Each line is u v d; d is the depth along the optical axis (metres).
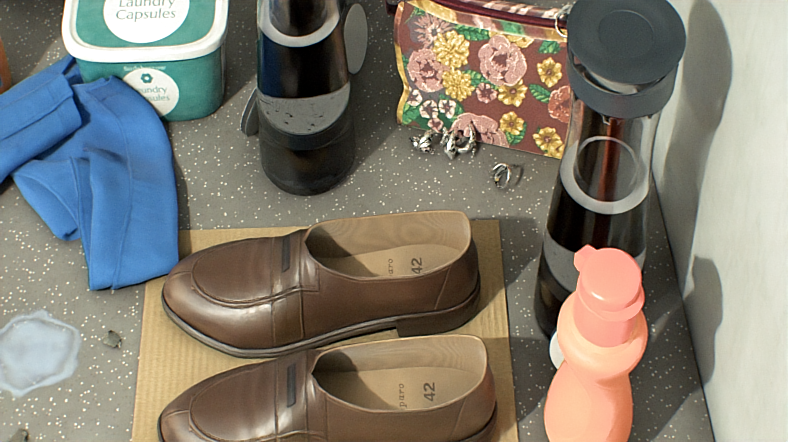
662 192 1.276
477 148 1.324
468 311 1.193
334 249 1.211
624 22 0.998
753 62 0.987
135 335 1.203
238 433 1.097
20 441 1.141
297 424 1.087
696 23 1.130
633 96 0.972
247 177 1.305
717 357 1.123
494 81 1.275
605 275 0.993
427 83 1.299
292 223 1.273
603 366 1.018
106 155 1.286
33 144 1.292
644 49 0.982
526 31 1.242
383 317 1.179
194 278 1.185
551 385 1.109
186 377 1.175
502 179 1.302
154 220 1.251
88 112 1.338
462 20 1.251
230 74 1.381
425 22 1.260
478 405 1.086
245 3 1.440
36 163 1.293
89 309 1.219
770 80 0.952
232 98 1.363
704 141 1.126
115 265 1.221
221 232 1.264
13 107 1.316
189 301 1.180
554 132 1.295
